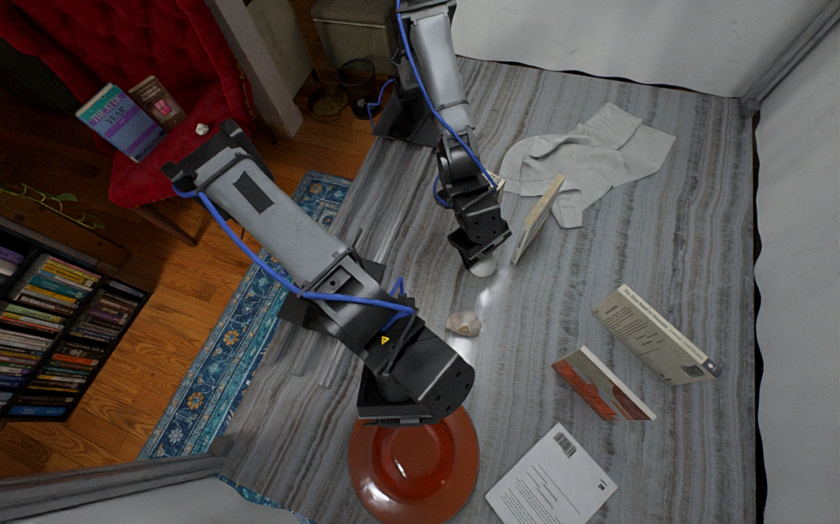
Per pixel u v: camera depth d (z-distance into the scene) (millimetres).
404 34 516
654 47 895
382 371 326
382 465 632
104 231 1860
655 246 779
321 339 762
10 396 1264
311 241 332
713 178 836
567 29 923
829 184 629
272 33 1732
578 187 857
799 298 616
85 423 1453
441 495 583
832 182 625
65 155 2129
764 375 651
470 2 947
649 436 632
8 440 1454
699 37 850
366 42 1897
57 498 397
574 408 661
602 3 858
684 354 566
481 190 583
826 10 700
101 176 2028
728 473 599
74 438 1433
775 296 678
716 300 719
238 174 352
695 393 653
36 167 2109
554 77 1020
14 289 1219
